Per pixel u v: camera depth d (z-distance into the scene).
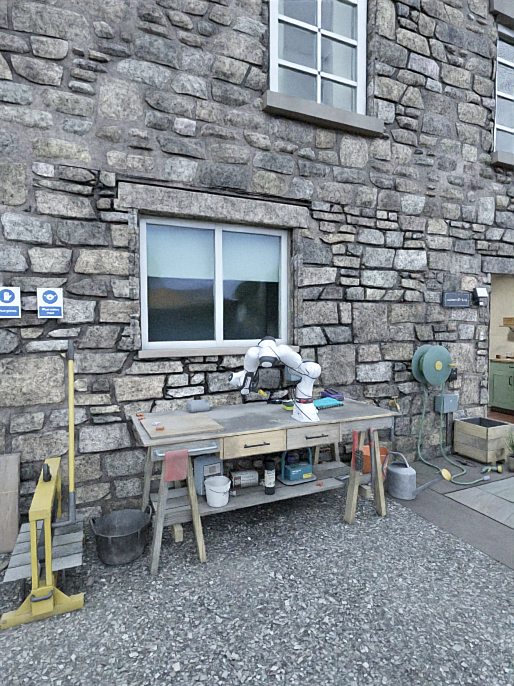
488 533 2.699
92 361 2.793
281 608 1.997
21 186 2.581
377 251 3.780
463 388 4.332
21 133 2.581
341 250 3.605
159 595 2.088
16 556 2.111
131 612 1.967
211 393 3.212
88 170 2.753
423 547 2.537
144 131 2.876
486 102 4.294
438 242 4.096
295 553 2.476
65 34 2.649
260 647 1.761
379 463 2.906
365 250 3.738
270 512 2.998
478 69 4.239
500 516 2.939
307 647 1.759
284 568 2.325
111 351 2.868
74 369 2.755
